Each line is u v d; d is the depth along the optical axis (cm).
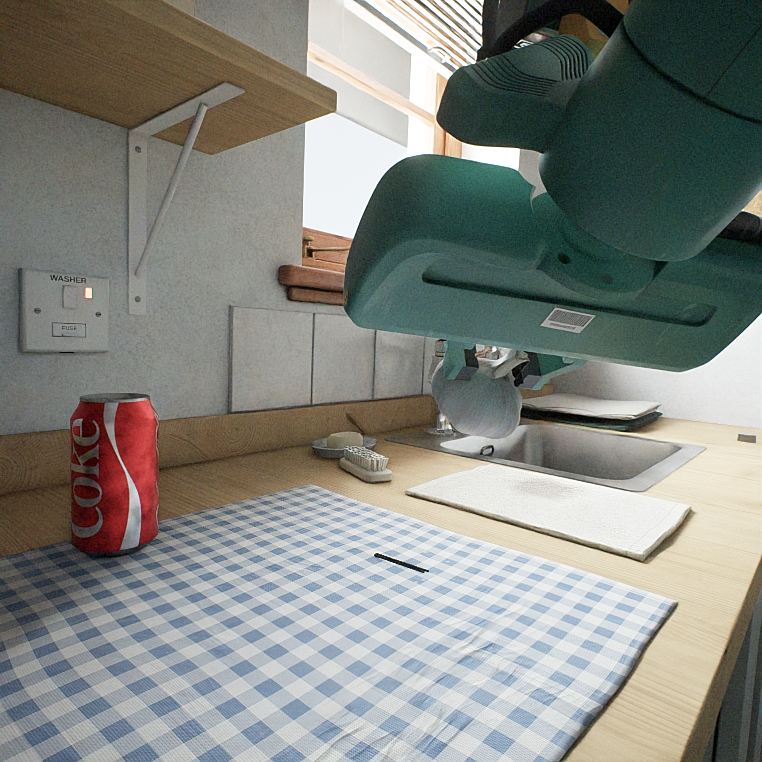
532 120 19.9
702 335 26.4
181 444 68.7
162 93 52.3
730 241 23.1
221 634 30.9
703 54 14.7
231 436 74.3
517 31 20.7
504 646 30.9
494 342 26.7
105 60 46.3
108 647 29.2
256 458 74.7
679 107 15.7
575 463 110.7
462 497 58.6
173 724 23.8
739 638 37.2
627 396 144.4
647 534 48.9
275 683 26.8
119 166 62.0
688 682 28.4
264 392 79.5
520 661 29.5
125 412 39.7
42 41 43.6
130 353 64.8
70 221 58.6
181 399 70.4
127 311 64.1
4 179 53.8
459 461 78.0
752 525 54.6
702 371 132.6
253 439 77.2
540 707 25.8
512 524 51.9
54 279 56.7
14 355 55.7
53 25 41.2
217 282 72.9
